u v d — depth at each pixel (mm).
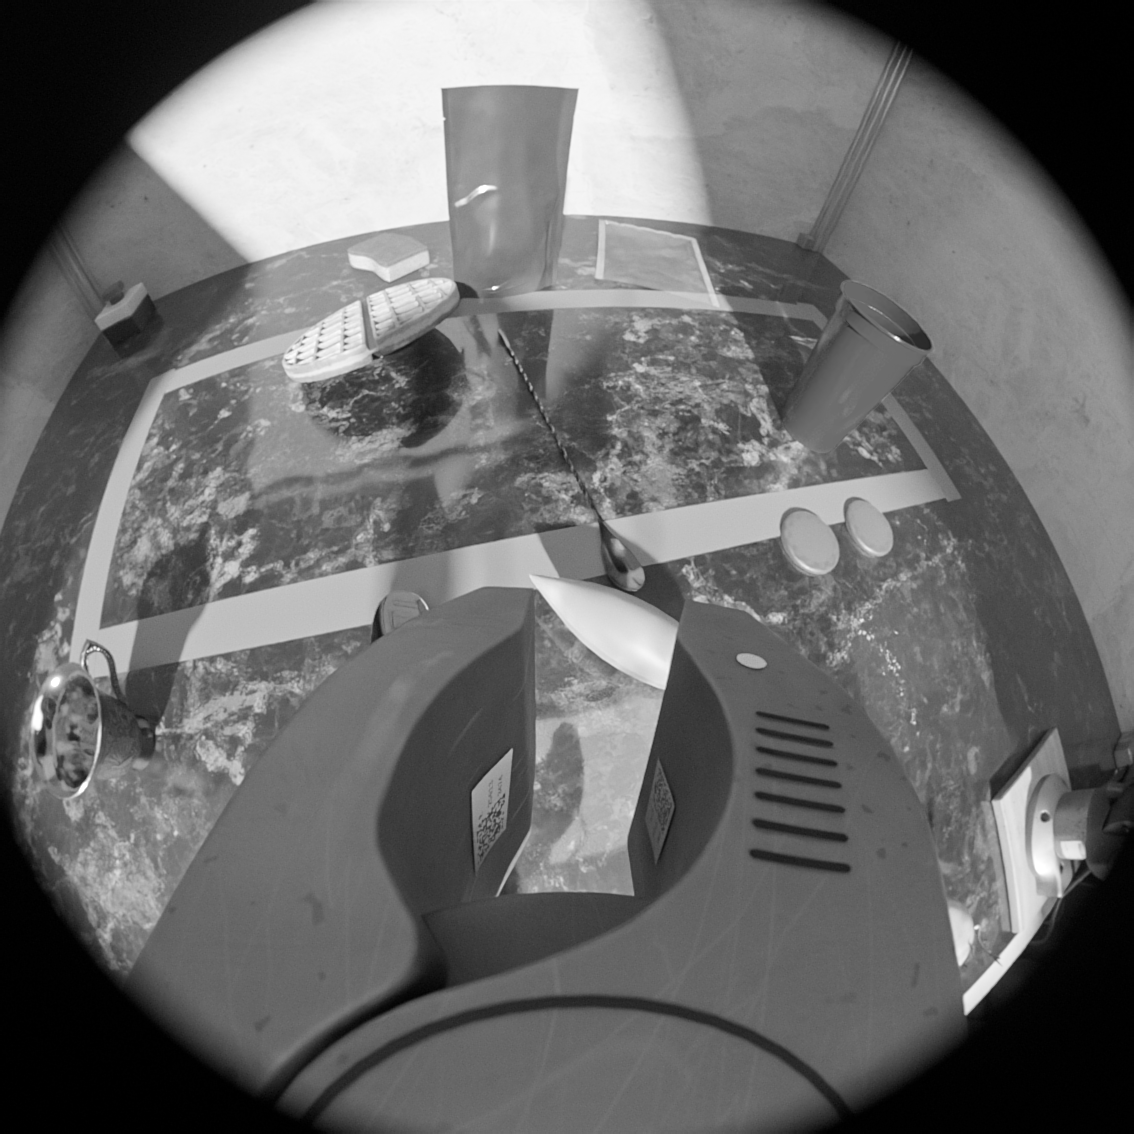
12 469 238
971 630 298
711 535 305
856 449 376
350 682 50
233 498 277
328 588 256
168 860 160
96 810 157
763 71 339
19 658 181
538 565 280
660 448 337
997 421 440
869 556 317
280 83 241
